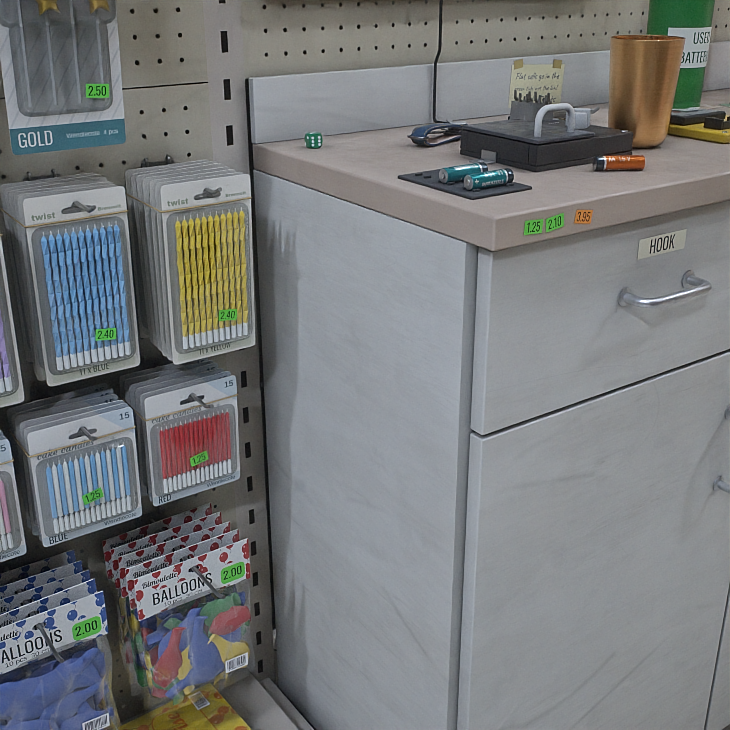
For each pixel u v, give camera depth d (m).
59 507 0.966
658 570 1.124
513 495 0.922
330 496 1.117
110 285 0.931
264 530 1.280
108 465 0.982
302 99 1.090
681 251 0.951
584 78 1.336
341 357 1.023
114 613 1.183
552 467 0.943
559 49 1.308
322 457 1.111
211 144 1.057
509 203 0.812
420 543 0.975
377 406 0.985
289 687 1.353
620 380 0.962
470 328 0.843
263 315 1.156
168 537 1.127
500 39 1.320
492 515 0.913
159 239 0.943
